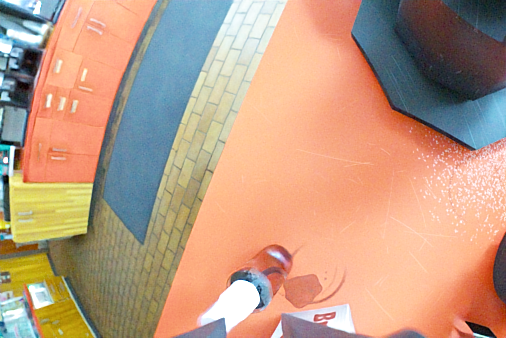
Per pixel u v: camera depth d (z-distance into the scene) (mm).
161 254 1541
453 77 100
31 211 1443
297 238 191
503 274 80
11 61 922
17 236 1356
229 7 1267
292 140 195
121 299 1919
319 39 179
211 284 239
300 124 191
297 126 193
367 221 160
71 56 1259
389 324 140
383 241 152
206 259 243
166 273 1517
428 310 123
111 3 1275
